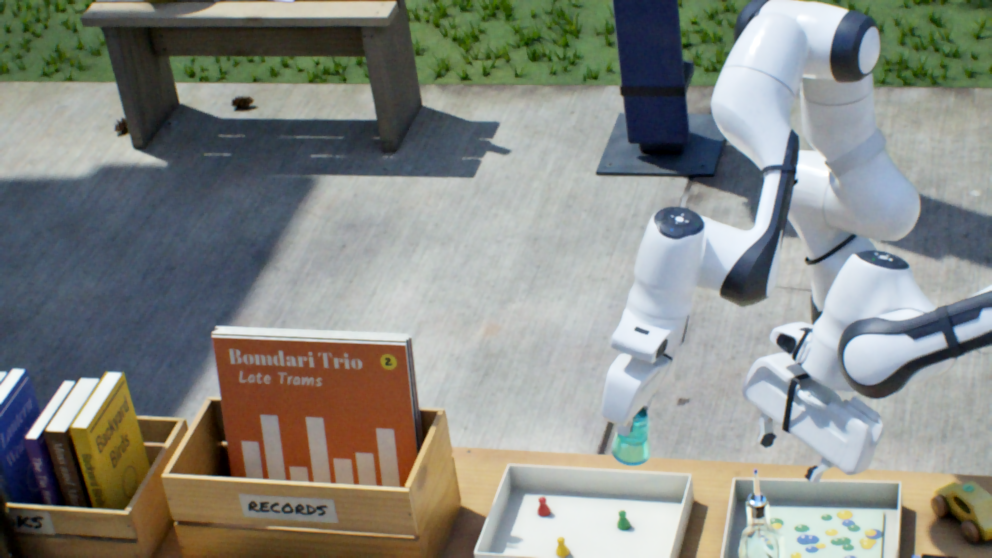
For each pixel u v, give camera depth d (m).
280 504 3.060
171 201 5.679
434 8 6.462
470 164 5.650
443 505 3.150
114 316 5.221
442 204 5.489
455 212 5.446
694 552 3.088
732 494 3.118
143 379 4.968
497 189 5.520
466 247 5.293
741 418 4.557
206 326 5.130
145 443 3.488
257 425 3.198
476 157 5.679
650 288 2.758
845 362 2.533
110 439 3.199
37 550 3.227
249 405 3.188
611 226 5.293
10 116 6.235
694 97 5.815
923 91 5.685
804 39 2.912
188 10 5.685
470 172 5.613
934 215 5.152
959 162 5.349
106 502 3.199
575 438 4.569
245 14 5.618
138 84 5.898
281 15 5.585
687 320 2.795
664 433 4.545
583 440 4.559
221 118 6.057
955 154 5.385
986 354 4.644
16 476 3.255
